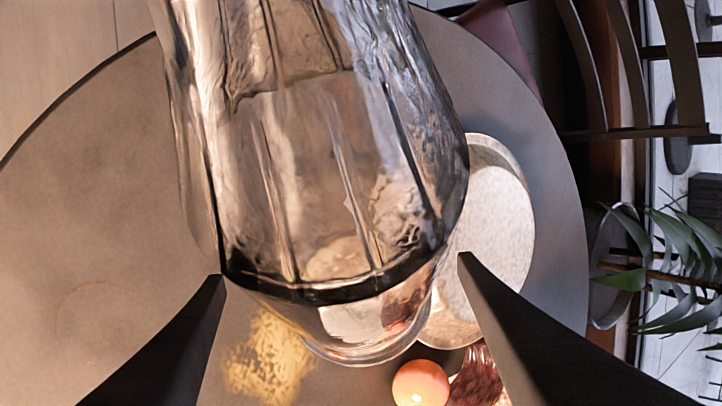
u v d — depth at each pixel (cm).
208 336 10.9
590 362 8.0
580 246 76.3
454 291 51.2
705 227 112.5
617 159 177.5
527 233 58.1
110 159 34.8
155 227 37.4
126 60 34.6
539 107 65.6
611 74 172.4
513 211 55.9
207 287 12.0
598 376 7.7
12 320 31.4
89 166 33.9
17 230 31.2
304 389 47.4
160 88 36.4
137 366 8.9
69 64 93.7
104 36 97.2
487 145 56.3
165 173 37.4
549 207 69.4
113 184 35.1
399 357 54.6
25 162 31.1
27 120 90.0
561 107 201.0
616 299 164.9
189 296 39.6
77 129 33.1
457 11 114.4
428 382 50.0
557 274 72.8
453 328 53.5
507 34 103.6
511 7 175.4
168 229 38.0
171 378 8.6
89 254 34.5
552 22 192.3
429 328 53.0
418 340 56.1
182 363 9.1
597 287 154.3
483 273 11.6
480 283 11.2
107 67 33.8
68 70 93.7
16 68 87.3
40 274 32.4
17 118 88.8
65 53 92.9
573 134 114.9
